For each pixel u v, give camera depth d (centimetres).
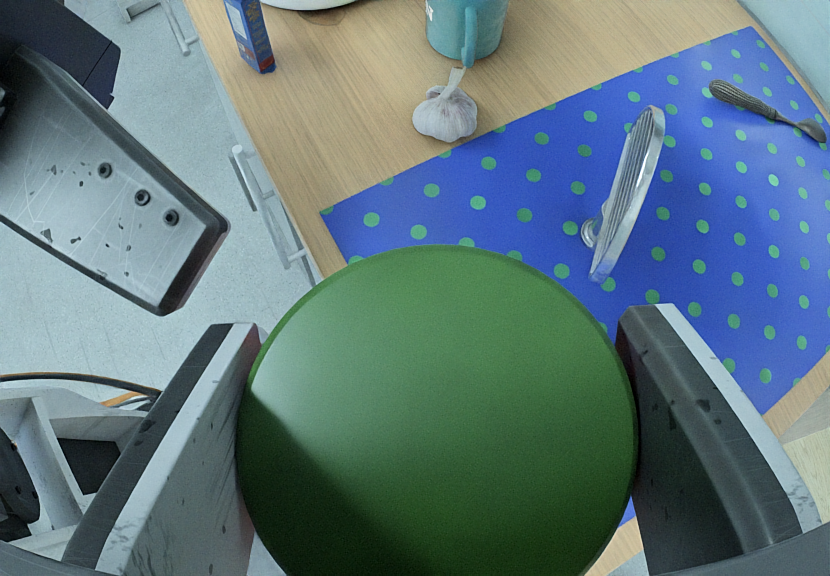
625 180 46.0
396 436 7.9
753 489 5.1
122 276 10.5
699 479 6.0
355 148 57.3
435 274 8.3
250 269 151.2
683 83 60.6
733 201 55.6
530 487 7.8
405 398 8.0
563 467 7.8
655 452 7.5
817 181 56.8
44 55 11.5
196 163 162.0
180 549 6.1
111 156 10.3
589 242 53.1
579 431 7.9
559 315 8.2
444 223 54.5
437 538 7.7
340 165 56.7
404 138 57.7
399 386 8.0
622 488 7.9
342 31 62.5
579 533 7.7
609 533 7.8
